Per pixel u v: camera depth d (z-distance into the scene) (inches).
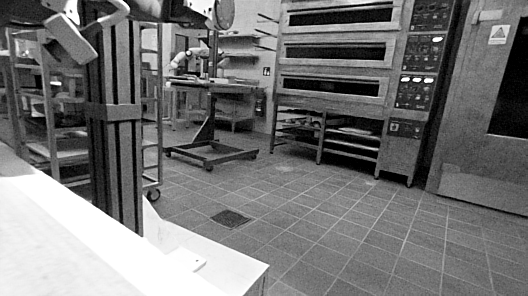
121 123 17.40
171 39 240.18
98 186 18.34
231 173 104.46
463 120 90.47
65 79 68.67
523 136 110.01
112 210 18.02
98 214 6.22
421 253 61.41
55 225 5.58
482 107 87.14
